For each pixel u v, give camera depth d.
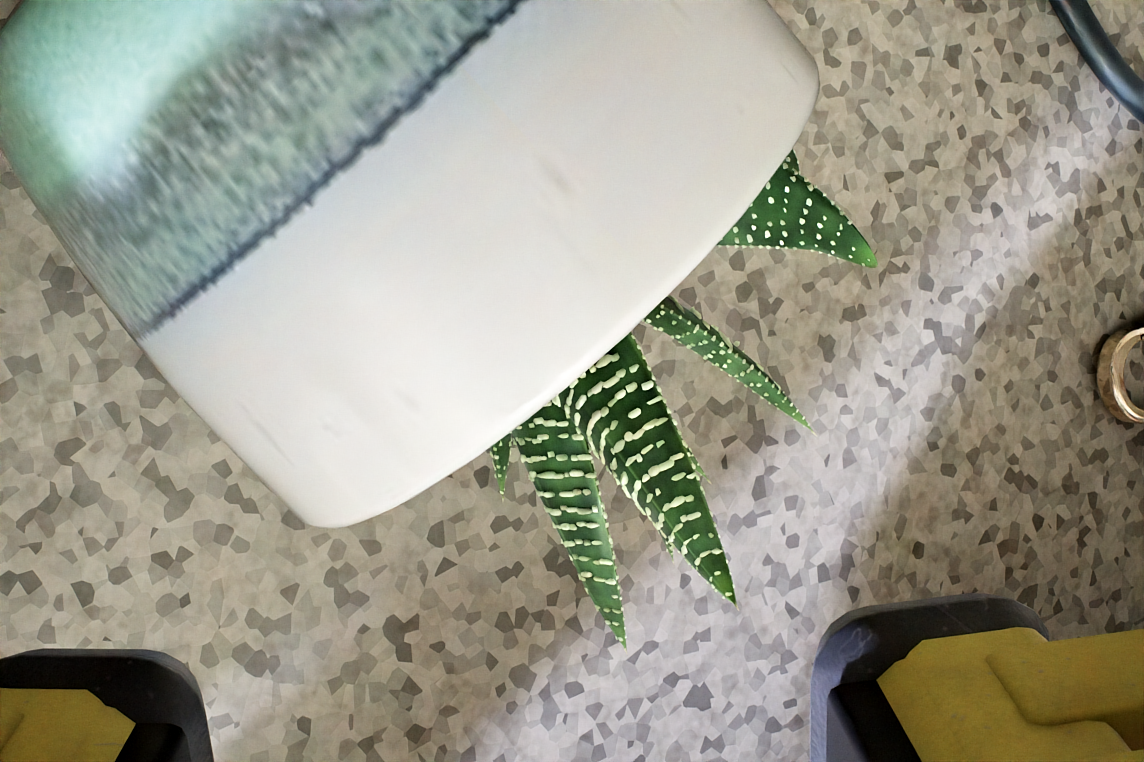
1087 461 0.305
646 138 0.162
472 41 0.156
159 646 0.223
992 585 0.294
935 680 0.088
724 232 0.166
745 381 0.204
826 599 0.276
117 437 0.220
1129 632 0.089
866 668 0.091
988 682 0.087
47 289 0.215
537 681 0.250
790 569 0.272
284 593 0.231
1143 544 0.312
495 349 0.161
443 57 0.156
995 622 0.092
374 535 0.237
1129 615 0.311
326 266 0.160
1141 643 0.088
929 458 0.286
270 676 0.230
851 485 0.278
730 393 0.266
